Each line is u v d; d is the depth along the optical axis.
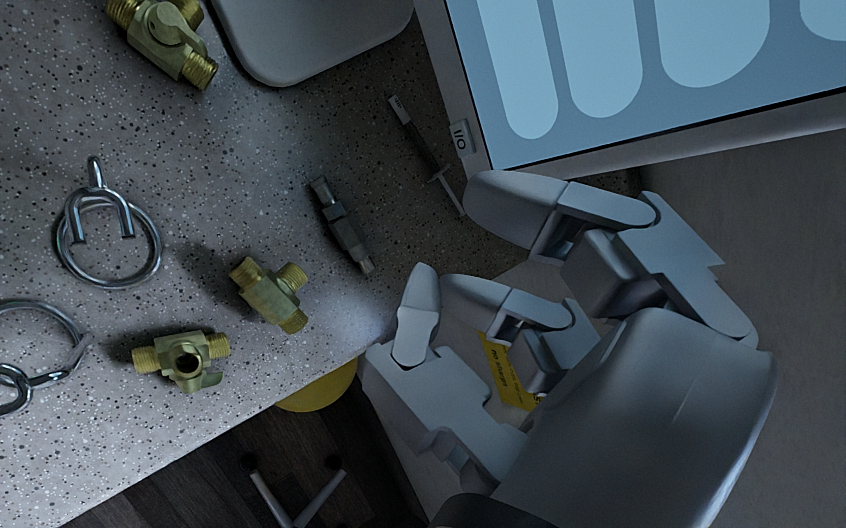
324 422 1.448
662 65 0.164
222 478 1.356
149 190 0.298
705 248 0.123
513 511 0.098
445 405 0.130
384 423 1.373
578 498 0.097
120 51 0.274
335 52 0.310
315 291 0.359
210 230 0.318
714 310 0.111
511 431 0.128
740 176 0.295
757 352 0.101
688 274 0.118
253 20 0.286
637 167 0.340
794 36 0.133
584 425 0.101
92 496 0.329
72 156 0.277
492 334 0.202
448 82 0.251
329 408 1.444
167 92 0.289
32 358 0.294
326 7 0.301
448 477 1.140
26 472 0.309
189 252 0.316
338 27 0.307
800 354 0.322
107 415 0.320
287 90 0.316
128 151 0.288
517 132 0.231
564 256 0.154
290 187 0.333
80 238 0.185
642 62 0.169
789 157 0.270
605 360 0.110
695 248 0.123
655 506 0.091
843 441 0.329
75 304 0.297
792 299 0.308
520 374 0.188
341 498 1.544
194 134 0.300
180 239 0.312
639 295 0.129
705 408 0.095
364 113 0.341
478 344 0.677
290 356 0.364
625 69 0.175
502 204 0.149
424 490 1.409
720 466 0.090
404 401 0.131
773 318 0.324
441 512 0.114
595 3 0.171
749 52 0.143
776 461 0.381
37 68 0.261
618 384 0.102
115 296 0.305
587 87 0.190
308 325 0.364
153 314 0.317
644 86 0.172
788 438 0.362
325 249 0.355
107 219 0.292
